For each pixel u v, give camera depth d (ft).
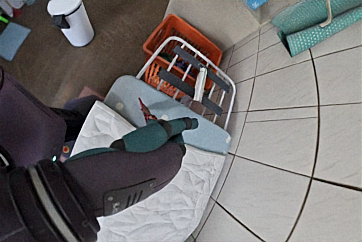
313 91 0.548
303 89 0.629
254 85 1.163
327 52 0.456
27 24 1.401
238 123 1.159
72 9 1.307
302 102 0.614
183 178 0.754
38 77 1.909
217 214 0.825
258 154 0.803
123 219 0.566
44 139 0.402
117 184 0.177
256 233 0.488
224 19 1.600
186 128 0.418
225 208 0.799
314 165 0.414
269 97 0.921
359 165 0.182
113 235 0.522
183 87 0.804
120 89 0.600
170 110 0.728
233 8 1.336
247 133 0.997
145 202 0.636
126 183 0.190
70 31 1.759
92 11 2.476
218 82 0.949
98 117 0.523
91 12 2.467
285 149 0.624
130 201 0.208
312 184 0.376
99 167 0.165
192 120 0.465
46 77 2.040
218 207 0.860
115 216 0.547
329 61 0.442
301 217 0.337
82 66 2.536
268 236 0.418
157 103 0.693
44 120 0.410
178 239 0.722
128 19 3.045
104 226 0.506
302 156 0.500
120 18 2.925
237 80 1.501
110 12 2.754
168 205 0.702
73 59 2.397
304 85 0.627
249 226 0.555
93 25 2.560
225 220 0.731
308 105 0.565
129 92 0.622
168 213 0.699
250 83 1.236
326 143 0.389
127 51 3.098
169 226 0.698
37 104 0.431
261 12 1.457
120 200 0.182
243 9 1.267
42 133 0.393
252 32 1.576
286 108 0.732
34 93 1.875
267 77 1.023
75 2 1.282
